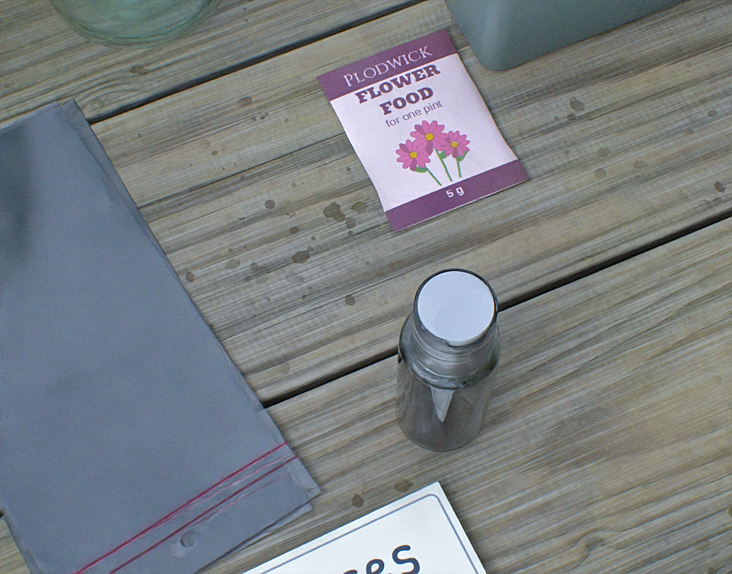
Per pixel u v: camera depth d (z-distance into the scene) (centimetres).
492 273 55.0
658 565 50.2
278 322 54.3
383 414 52.7
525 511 51.1
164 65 59.1
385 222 56.0
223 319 54.3
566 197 56.4
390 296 54.7
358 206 56.3
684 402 52.8
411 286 54.8
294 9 60.2
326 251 55.5
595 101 58.2
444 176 56.5
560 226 55.8
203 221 56.1
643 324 54.1
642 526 50.8
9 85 58.8
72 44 59.6
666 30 59.6
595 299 54.5
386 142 57.1
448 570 49.8
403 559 50.0
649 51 59.2
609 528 50.8
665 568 50.2
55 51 59.5
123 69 59.1
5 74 59.0
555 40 58.1
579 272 55.3
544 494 51.4
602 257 55.3
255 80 58.8
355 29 59.8
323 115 58.1
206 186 56.7
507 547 50.6
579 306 54.4
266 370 53.5
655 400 52.8
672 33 59.5
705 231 55.7
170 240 55.8
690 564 50.2
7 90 58.7
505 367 53.4
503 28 55.6
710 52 59.1
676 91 58.3
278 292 54.8
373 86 58.3
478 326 43.4
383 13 60.6
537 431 52.3
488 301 43.7
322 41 59.6
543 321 54.2
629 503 51.2
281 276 55.1
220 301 54.7
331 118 58.0
